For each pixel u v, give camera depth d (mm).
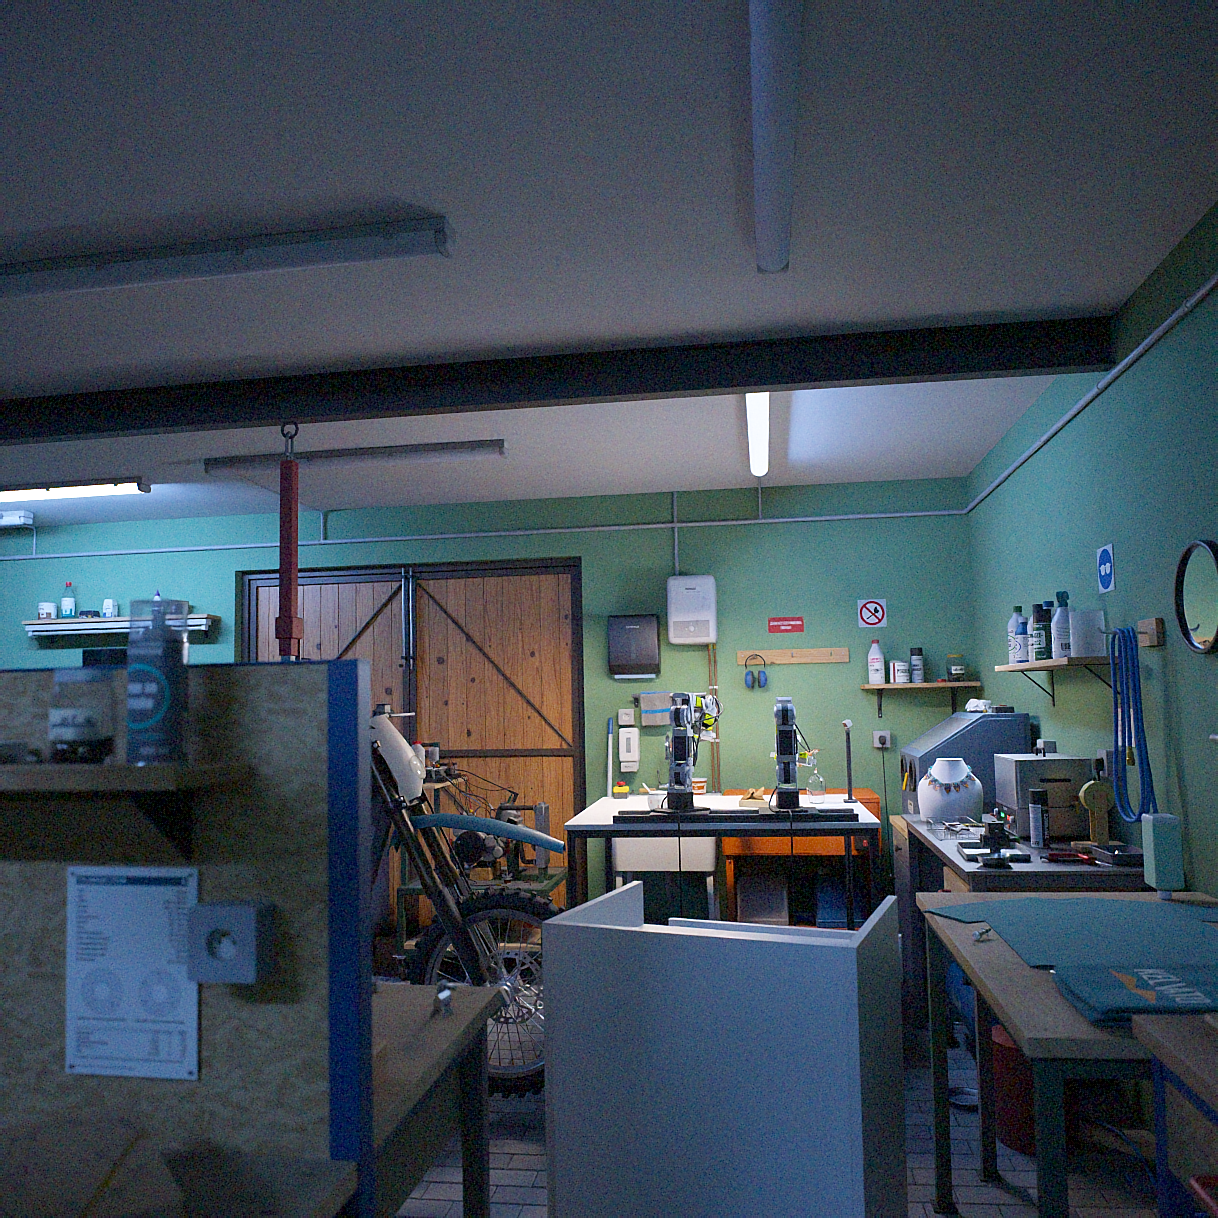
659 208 2406
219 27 1713
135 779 1053
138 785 1052
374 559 5966
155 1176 933
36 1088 1220
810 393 3917
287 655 3498
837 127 2071
